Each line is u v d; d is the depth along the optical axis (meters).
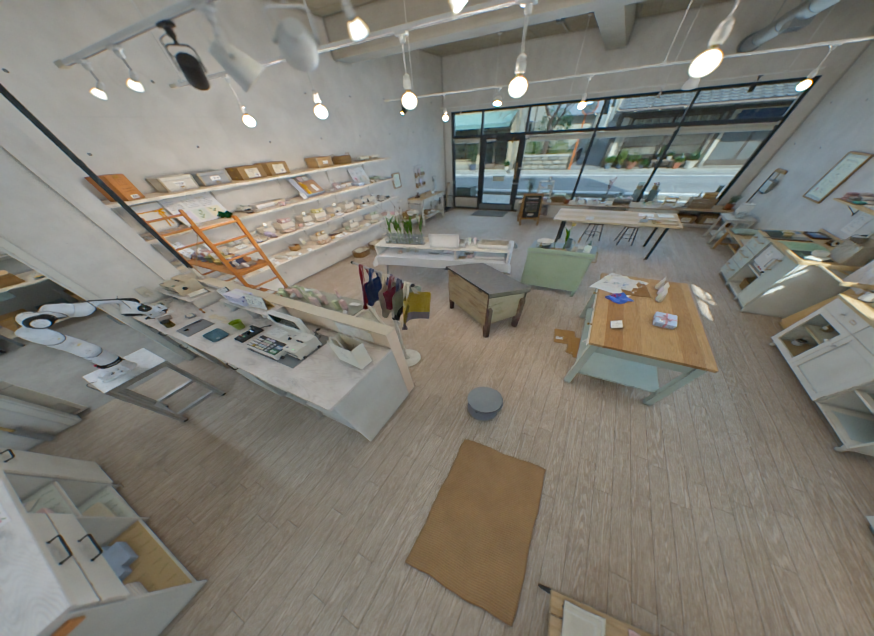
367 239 5.532
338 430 2.150
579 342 2.823
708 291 3.501
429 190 6.899
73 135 2.119
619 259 4.450
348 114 4.128
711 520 1.538
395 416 2.226
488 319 2.712
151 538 1.562
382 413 2.038
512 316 2.960
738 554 1.414
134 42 2.209
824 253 2.546
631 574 1.375
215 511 1.724
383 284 1.844
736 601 1.279
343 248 5.045
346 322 1.786
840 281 2.213
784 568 1.361
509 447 1.955
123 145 2.352
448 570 1.423
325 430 2.157
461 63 5.402
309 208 4.133
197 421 2.299
